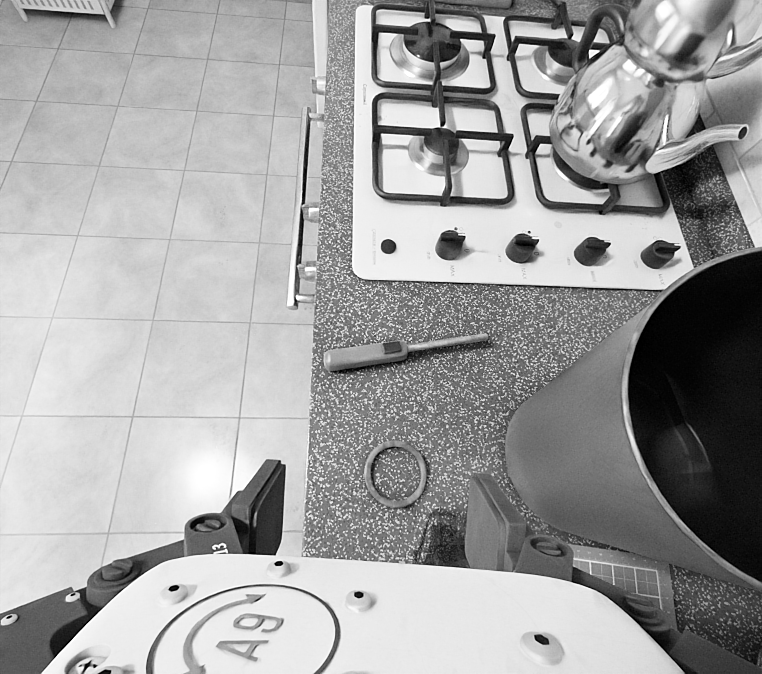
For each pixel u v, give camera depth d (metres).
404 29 0.722
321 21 1.424
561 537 0.480
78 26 2.009
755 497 0.372
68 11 1.953
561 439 0.324
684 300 0.331
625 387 0.233
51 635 0.083
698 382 0.430
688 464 0.429
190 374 1.423
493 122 0.711
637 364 0.439
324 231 0.610
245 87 1.945
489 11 0.838
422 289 0.587
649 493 0.221
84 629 0.067
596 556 0.473
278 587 0.076
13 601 1.152
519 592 0.080
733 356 0.390
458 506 0.484
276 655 0.059
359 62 0.741
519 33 0.808
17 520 1.224
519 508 0.488
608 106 0.545
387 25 0.720
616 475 0.248
